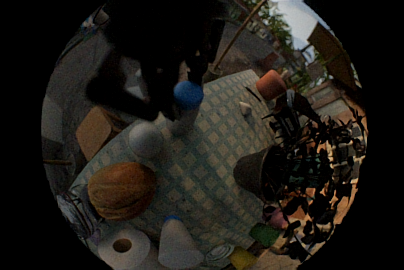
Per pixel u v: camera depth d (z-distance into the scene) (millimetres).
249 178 154
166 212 142
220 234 159
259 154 158
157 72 60
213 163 207
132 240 62
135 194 88
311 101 2002
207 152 209
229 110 264
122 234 66
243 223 189
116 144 141
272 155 162
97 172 72
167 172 168
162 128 186
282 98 253
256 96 335
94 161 108
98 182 60
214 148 217
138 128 110
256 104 328
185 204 161
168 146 182
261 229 162
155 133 128
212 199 184
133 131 107
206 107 238
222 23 53
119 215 60
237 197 205
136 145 105
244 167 181
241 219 191
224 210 184
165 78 51
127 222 99
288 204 71
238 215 192
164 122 191
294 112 251
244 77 355
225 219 178
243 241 167
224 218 178
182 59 57
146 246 59
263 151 156
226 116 254
